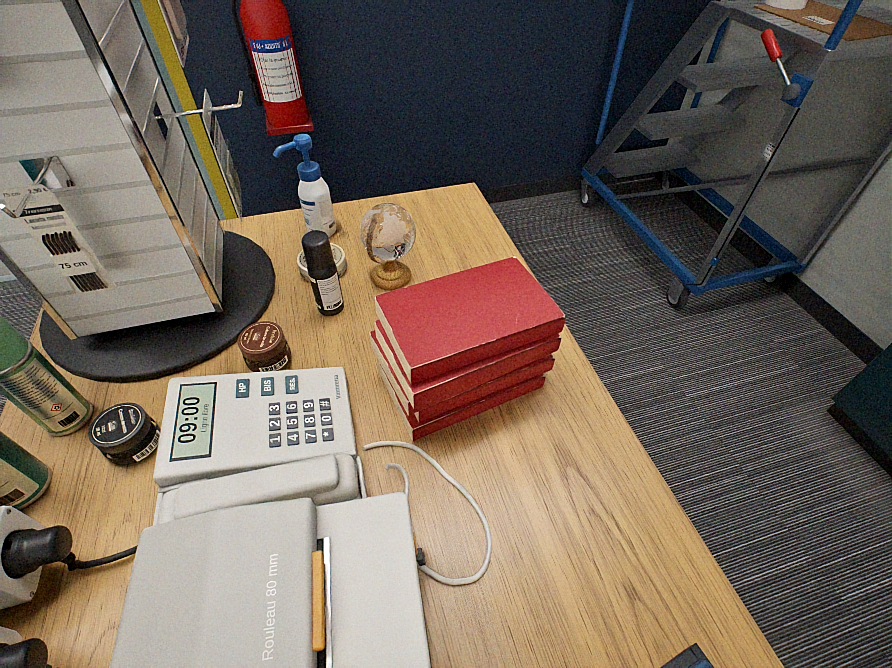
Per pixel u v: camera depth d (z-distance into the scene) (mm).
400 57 1879
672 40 2158
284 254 767
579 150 2443
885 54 1279
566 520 486
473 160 2306
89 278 483
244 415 509
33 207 424
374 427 555
